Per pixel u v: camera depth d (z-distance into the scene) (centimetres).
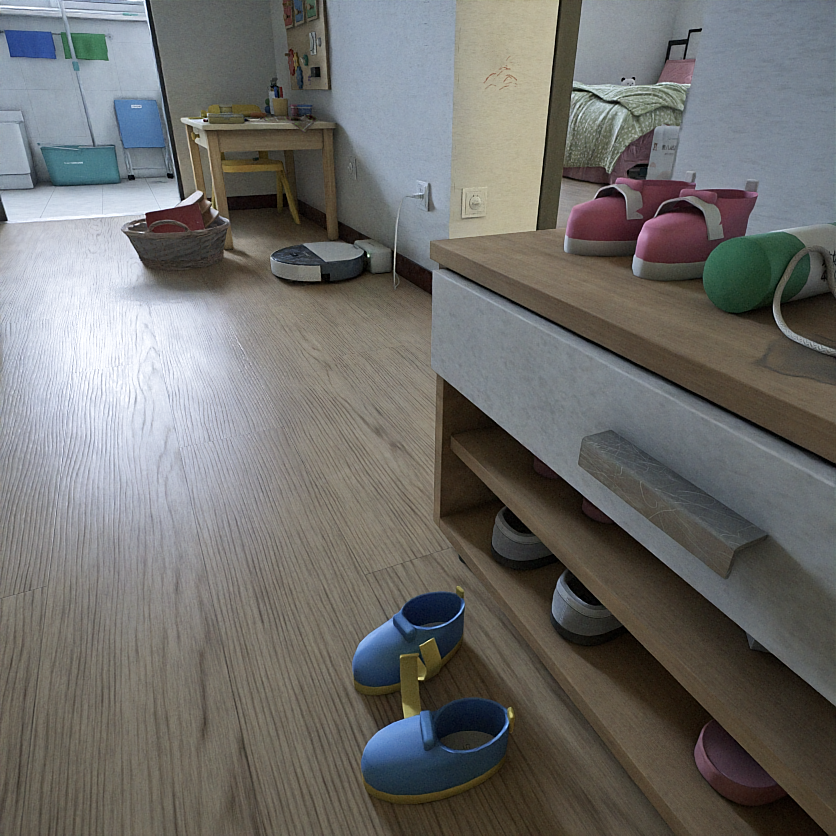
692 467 36.4
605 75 592.3
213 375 138.5
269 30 305.2
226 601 76.8
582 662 60.6
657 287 49.6
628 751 52.4
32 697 64.4
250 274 216.3
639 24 583.5
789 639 32.6
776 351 37.3
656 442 38.7
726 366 35.1
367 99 213.1
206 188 325.2
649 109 397.9
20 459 106.2
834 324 41.8
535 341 48.8
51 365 143.0
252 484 99.9
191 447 110.2
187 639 71.4
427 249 193.6
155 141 445.0
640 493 37.3
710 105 69.1
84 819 53.7
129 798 55.3
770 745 39.5
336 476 102.1
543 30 163.0
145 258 221.7
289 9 265.1
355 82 220.0
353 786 56.4
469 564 75.1
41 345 154.2
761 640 34.3
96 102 428.8
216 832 52.8
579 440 46.1
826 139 58.6
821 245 42.9
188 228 210.7
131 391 130.8
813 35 57.8
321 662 68.7
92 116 431.4
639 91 408.2
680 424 36.5
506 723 55.4
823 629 30.6
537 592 69.1
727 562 32.2
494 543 73.1
